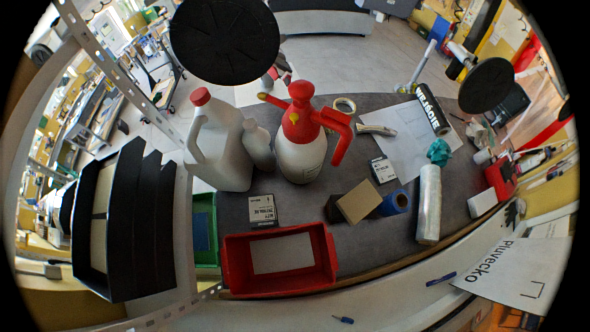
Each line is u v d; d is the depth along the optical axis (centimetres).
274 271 42.6
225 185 44.5
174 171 40.4
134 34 339.9
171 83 183.5
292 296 41.3
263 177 53.4
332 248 31.9
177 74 188.1
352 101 59.7
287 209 49.3
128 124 196.4
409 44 232.1
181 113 184.3
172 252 33.0
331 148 55.4
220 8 17.4
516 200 30.6
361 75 186.5
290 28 208.2
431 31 215.3
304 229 46.5
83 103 123.3
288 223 47.8
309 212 48.6
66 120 138.6
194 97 29.4
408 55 212.5
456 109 60.5
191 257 34.8
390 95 63.6
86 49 7.3
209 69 29.9
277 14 181.8
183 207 37.5
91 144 172.0
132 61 257.4
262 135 38.0
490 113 162.4
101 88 147.0
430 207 38.5
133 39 211.7
